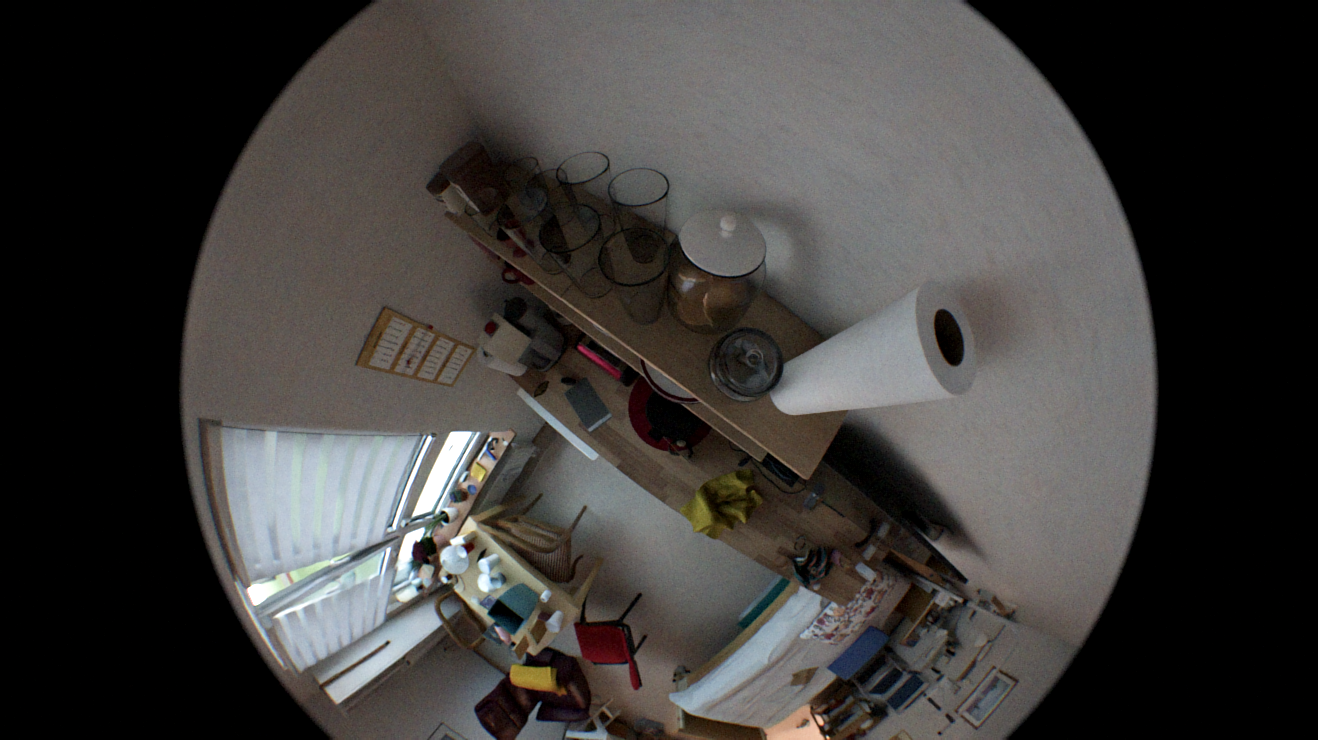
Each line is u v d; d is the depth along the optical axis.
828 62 0.080
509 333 0.776
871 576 0.928
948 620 1.286
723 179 0.271
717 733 0.994
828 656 1.203
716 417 0.634
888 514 0.475
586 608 1.899
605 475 2.070
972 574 0.693
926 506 0.620
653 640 1.854
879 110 0.092
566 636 1.841
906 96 0.065
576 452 2.092
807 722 1.516
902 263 0.202
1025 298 0.095
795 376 0.313
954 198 0.104
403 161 0.269
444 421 0.964
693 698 1.226
